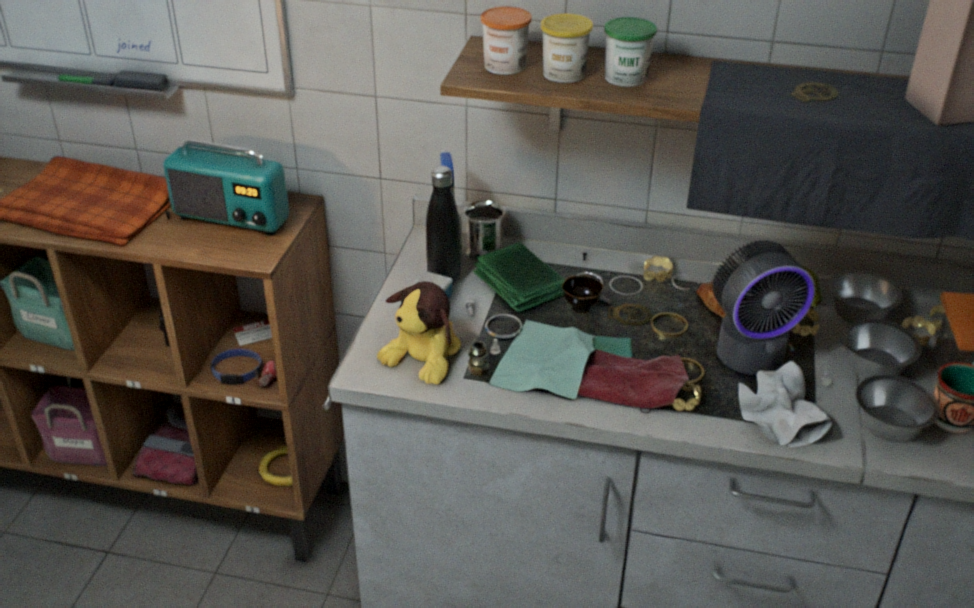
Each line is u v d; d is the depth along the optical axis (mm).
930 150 1828
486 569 2229
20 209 2381
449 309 1996
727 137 1899
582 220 2342
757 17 2021
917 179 1860
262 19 2241
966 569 1931
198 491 2719
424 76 2248
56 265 2350
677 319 2165
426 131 2323
